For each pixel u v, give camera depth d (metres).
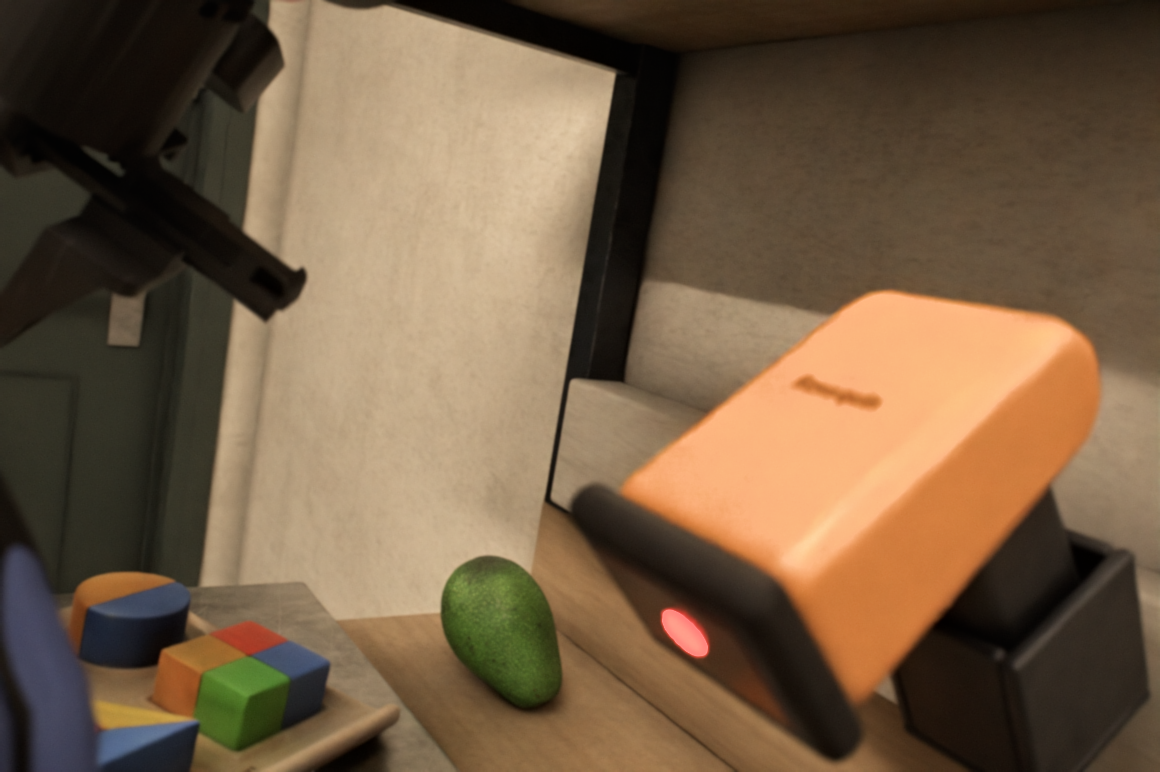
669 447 0.242
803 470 0.211
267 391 1.443
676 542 0.203
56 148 0.286
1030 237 0.460
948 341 0.231
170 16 0.266
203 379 1.420
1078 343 0.226
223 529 1.486
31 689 0.166
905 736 0.472
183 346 1.411
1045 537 0.260
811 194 0.576
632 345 0.711
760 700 0.209
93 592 0.446
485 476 0.880
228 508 1.483
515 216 0.866
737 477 0.218
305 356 1.311
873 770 0.486
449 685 0.612
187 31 0.271
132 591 0.456
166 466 1.451
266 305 0.311
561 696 0.623
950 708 0.284
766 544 0.197
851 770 0.497
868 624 0.202
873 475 0.203
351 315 1.181
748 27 0.575
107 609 0.434
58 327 1.382
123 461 1.464
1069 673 0.265
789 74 0.597
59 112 0.270
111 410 1.441
